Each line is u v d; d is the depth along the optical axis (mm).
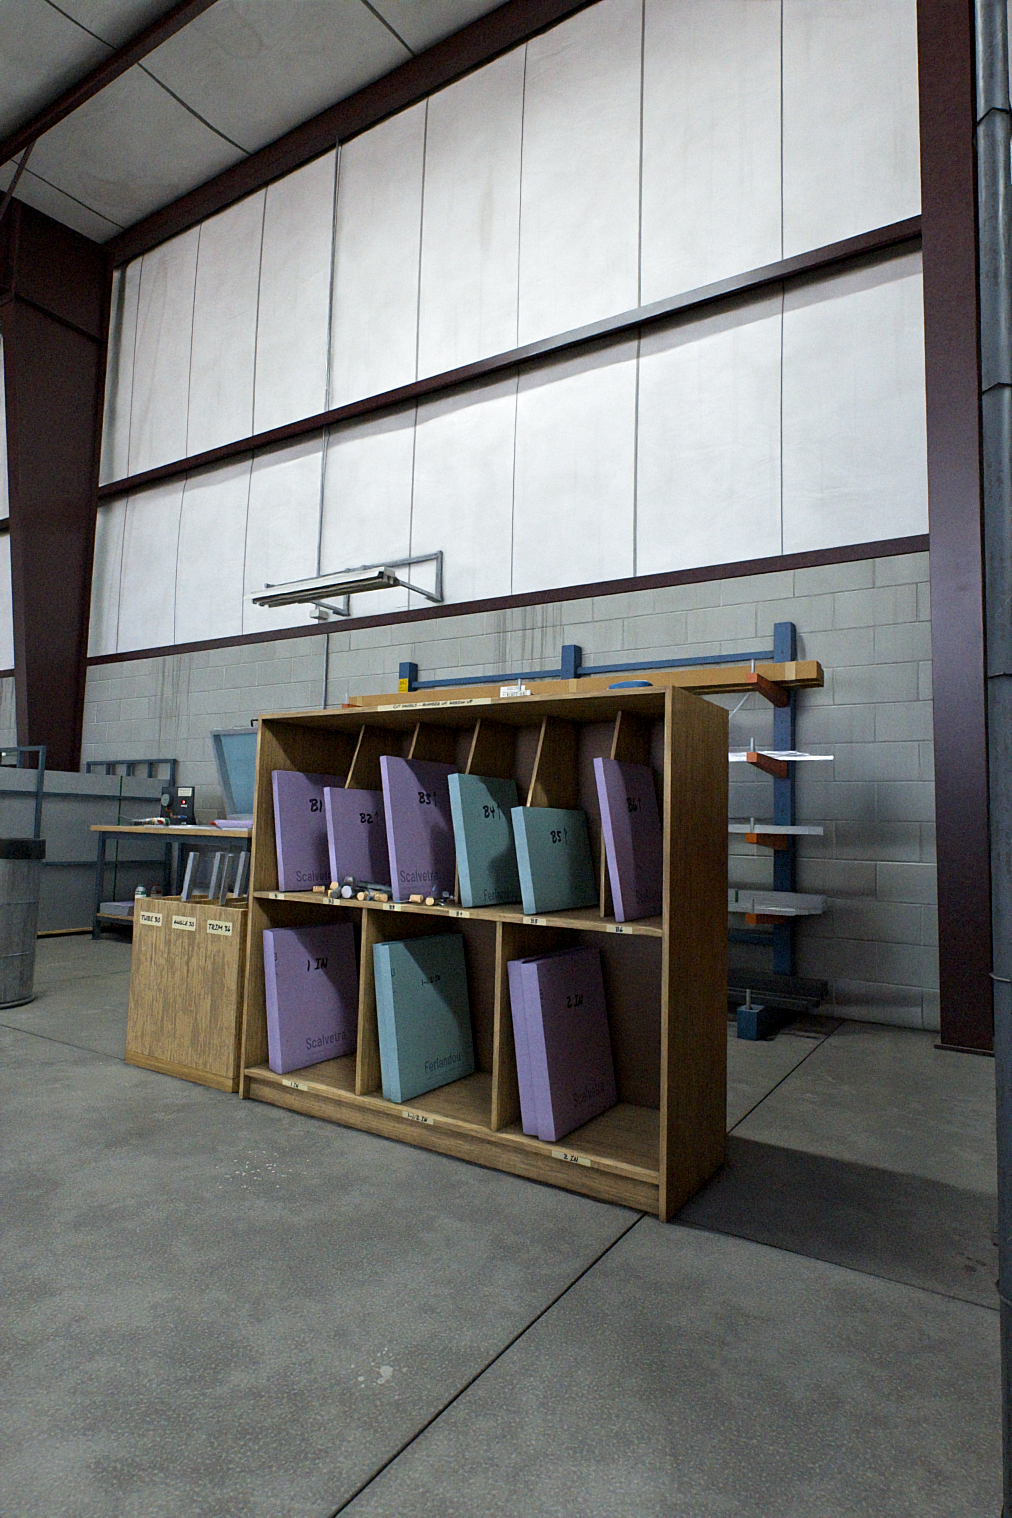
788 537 4800
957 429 3655
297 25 6172
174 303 8199
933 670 3728
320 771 3131
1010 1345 717
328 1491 1166
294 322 7234
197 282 8034
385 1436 1273
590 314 5645
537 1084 2250
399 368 6540
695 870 2221
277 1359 1449
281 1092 2741
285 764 2983
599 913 2423
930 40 3675
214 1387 1373
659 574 5032
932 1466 1244
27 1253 1775
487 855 2585
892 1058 3551
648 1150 2184
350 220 6958
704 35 5350
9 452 7778
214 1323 1547
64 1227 1892
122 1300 1612
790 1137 2586
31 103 6857
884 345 4610
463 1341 1514
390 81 6618
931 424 3709
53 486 8072
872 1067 3403
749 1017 3809
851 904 4314
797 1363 1478
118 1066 3125
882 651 4333
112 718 7919
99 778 6739
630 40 5665
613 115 5675
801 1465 1239
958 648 3674
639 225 5505
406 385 6253
